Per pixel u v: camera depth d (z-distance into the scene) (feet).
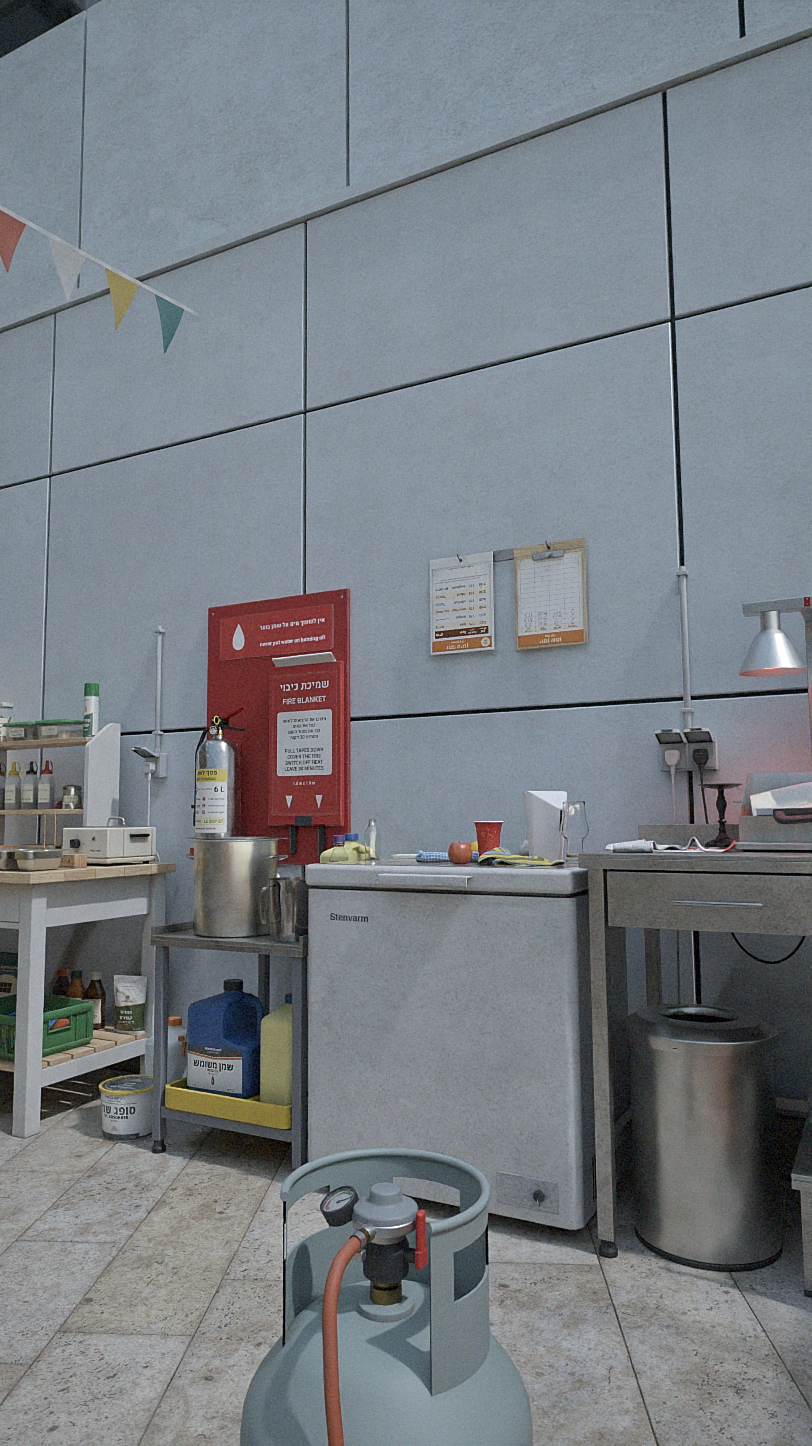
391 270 10.708
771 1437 4.715
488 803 9.585
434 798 9.881
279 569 11.104
